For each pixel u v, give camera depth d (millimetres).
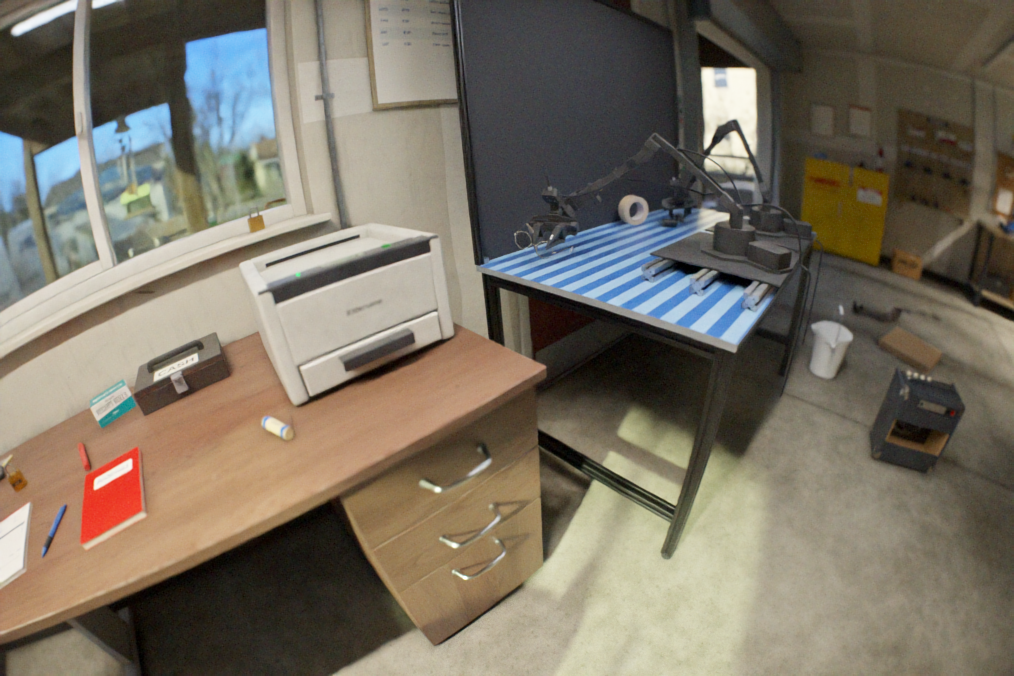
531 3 1027
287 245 1000
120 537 355
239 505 453
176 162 1824
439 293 804
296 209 1065
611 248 1293
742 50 2768
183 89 1665
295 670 746
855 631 624
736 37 2426
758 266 915
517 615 953
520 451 802
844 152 3364
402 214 1215
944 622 461
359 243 916
